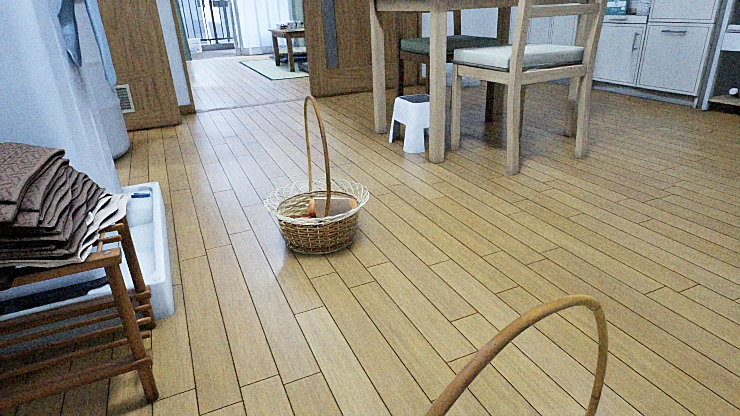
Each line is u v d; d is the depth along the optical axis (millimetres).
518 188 1730
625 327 997
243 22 6577
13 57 861
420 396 847
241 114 3102
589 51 1851
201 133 2679
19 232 670
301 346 984
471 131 2480
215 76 4842
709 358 904
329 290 1170
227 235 1474
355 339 997
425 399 840
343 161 2105
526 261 1258
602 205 1564
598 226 1426
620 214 1496
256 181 1914
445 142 2217
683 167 1859
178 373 926
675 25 2723
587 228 1418
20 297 1013
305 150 2286
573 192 1674
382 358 941
